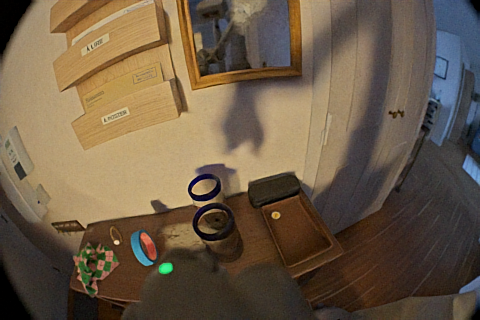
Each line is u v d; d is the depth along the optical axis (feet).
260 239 1.276
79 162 0.993
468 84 3.155
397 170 2.944
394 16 0.880
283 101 1.282
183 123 1.164
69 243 1.516
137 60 0.775
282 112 1.340
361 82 1.347
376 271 2.630
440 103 5.172
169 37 0.780
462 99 4.295
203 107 1.140
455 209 2.766
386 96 1.528
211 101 1.131
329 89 1.314
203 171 1.471
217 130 1.279
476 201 2.219
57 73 0.413
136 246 0.936
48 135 0.702
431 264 1.979
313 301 2.500
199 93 1.071
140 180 1.326
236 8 0.749
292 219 1.389
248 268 0.210
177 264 0.182
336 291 2.561
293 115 1.384
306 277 1.608
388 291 2.087
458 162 4.565
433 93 5.684
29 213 0.648
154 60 0.819
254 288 0.168
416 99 1.760
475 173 3.299
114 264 1.009
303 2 0.808
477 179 2.933
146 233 1.166
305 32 0.967
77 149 0.927
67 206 1.160
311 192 2.159
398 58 1.239
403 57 1.243
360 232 3.637
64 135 0.802
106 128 0.780
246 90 1.153
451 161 4.822
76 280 0.706
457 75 3.145
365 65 1.236
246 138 1.395
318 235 1.218
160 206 1.575
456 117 5.420
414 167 5.197
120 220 1.465
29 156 0.619
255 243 1.250
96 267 0.924
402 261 2.534
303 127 1.488
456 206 2.825
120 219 1.527
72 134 0.841
